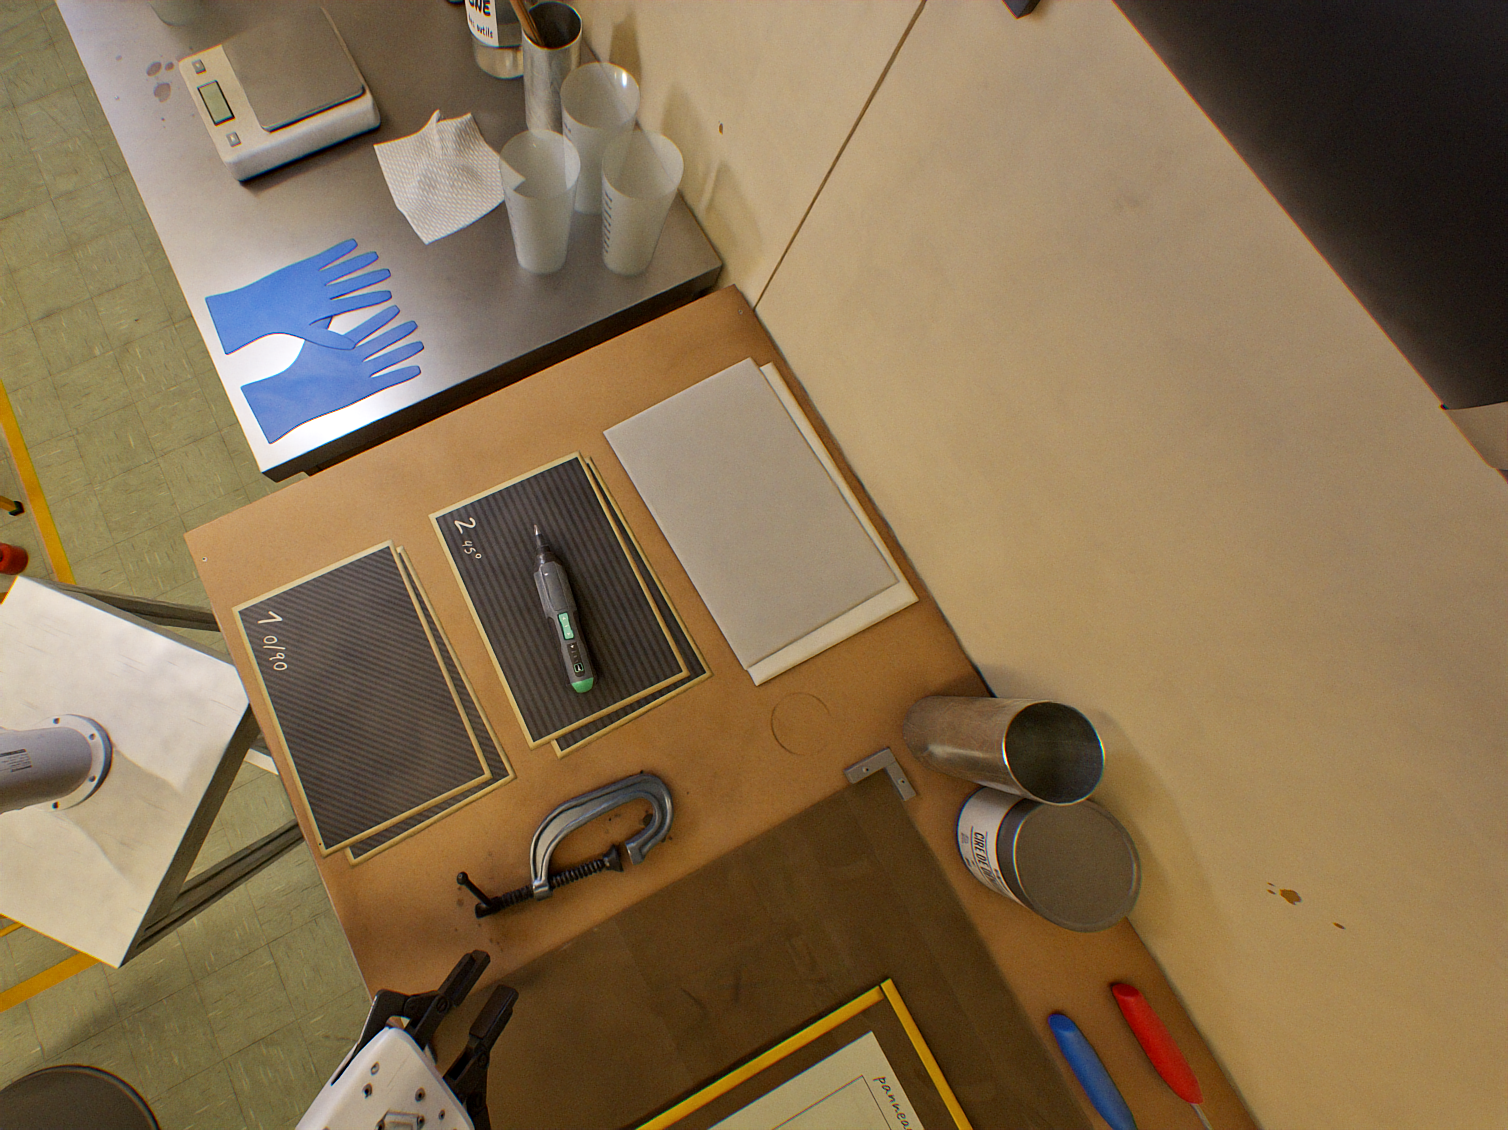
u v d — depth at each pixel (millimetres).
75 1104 1138
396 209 562
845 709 482
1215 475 278
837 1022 433
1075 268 292
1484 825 247
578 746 475
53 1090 1156
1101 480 328
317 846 460
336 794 466
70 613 607
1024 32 267
